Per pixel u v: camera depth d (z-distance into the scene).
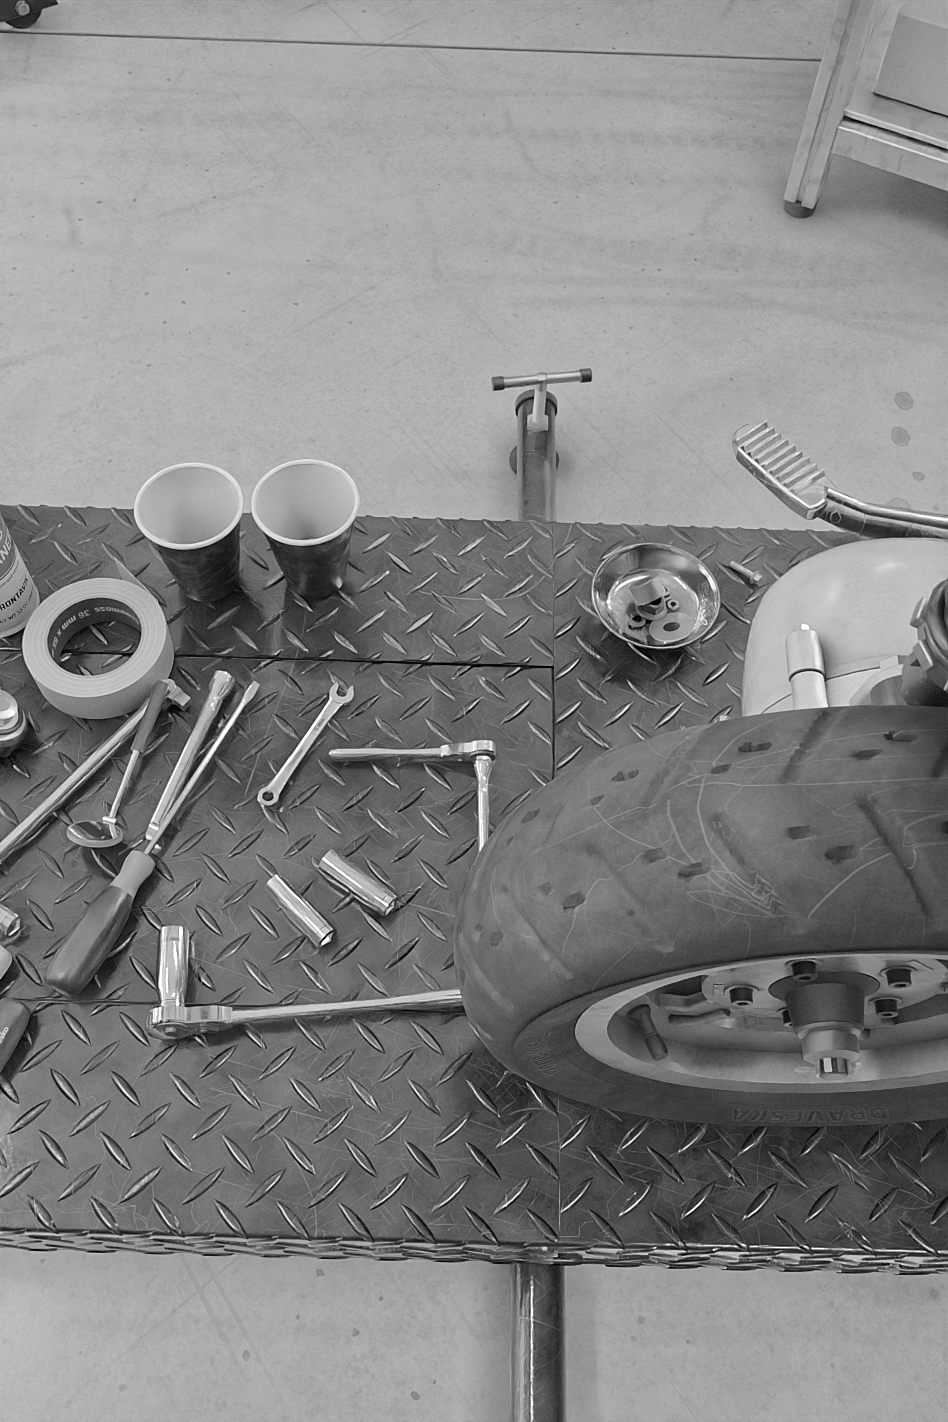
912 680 0.612
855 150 1.536
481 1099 0.893
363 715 1.048
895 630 0.695
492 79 1.777
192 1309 0.994
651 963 0.583
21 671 1.062
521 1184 0.866
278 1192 0.861
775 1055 0.823
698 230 1.630
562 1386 0.924
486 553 1.133
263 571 1.118
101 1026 0.915
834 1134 0.888
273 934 0.951
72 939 0.914
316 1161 0.872
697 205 1.654
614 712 1.053
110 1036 0.911
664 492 1.414
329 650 1.078
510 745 1.037
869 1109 0.829
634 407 1.476
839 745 0.568
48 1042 0.908
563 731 1.044
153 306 1.541
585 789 0.622
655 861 0.578
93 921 0.923
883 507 0.770
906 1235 0.856
